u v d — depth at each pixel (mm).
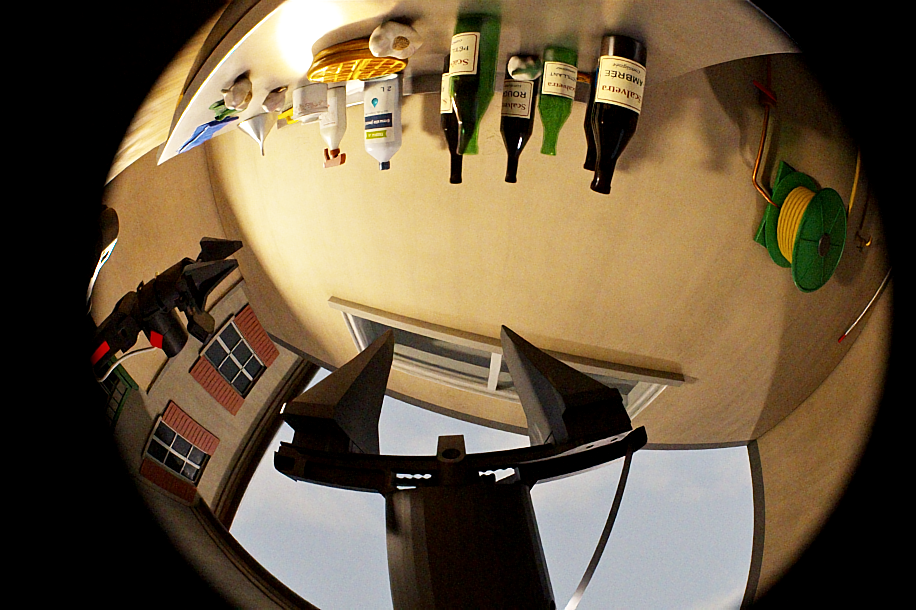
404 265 971
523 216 738
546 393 103
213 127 235
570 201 671
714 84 292
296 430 79
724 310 718
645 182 568
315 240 1001
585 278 818
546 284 873
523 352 125
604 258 754
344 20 109
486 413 1620
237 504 2164
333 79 267
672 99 386
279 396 4519
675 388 1058
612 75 181
